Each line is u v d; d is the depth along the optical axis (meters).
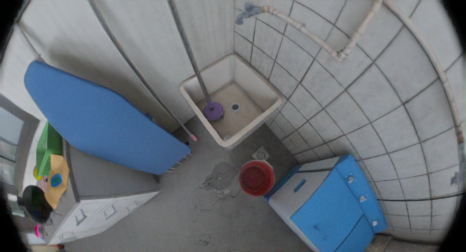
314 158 0.777
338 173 0.458
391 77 0.186
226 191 0.952
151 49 0.462
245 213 0.892
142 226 0.813
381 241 0.278
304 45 0.401
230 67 0.887
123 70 0.431
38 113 0.148
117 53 0.358
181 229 0.835
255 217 0.879
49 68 0.105
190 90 0.806
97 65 0.319
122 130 0.433
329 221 0.389
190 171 1.001
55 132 0.230
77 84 0.207
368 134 0.346
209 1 0.440
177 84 0.741
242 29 0.609
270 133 1.102
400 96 0.178
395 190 0.257
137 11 0.294
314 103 0.538
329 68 0.372
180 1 0.369
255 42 0.605
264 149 1.053
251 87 0.875
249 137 1.092
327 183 0.447
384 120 0.261
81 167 0.306
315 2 0.251
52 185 0.154
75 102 0.226
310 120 0.626
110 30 0.245
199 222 0.863
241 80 0.925
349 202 0.407
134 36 0.362
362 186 0.384
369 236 0.313
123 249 0.684
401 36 0.101
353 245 0.317
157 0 0.310
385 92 0.224
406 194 0.193
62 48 0.153
